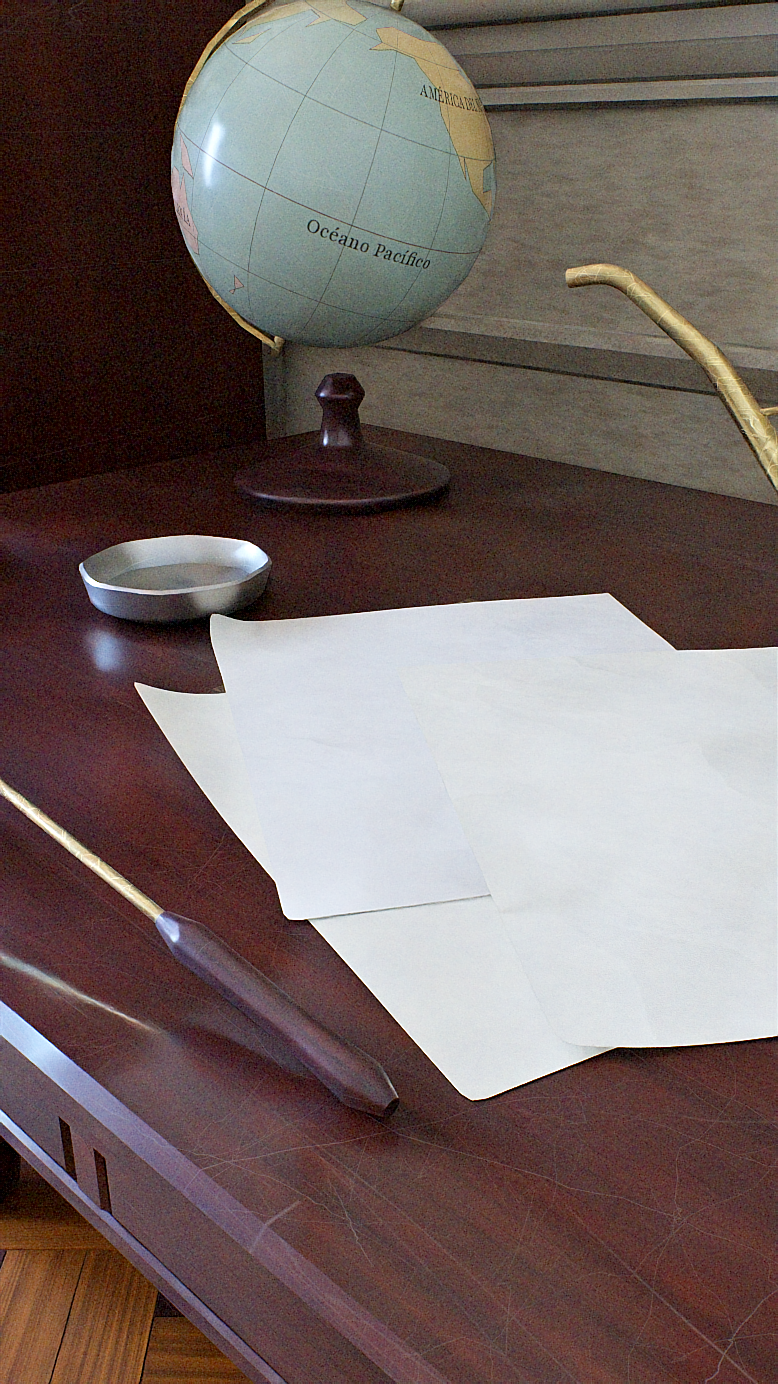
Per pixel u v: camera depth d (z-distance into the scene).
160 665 0.614
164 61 1.047
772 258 0.878
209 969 0.357
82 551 0.786
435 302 0.833
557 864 0.438
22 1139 0.468
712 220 0.901
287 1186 0.309
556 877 0.430
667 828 0.459
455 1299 0.278
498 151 1.012
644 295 0.649
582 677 0.588
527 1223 0.297
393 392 1.170
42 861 0.449
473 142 0.784
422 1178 0.311
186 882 0.435
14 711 0.567
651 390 0.976
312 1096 0.337
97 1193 0.430
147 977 0.386
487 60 0.975
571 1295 0.279
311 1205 0.303
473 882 0.429
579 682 0.583
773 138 0.853
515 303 1.043
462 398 1.113
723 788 0.486
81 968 0.391
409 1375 0.265
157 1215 0.400
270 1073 0.346
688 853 0.443
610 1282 0.282
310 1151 0.319
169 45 1.046
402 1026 0.363
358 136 0.741
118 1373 1.112
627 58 0.894
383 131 0.744
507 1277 0.283
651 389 0.975
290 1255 0.291
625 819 0.466
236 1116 0.331
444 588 0.715
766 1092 0.337
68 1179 0.449
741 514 0.847
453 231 0.791
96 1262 1.222
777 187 0.861
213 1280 0.384
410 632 0.647
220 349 1.163
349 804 0.479
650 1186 0.308
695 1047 0.354
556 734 0.532
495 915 0.413
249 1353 0.384
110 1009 0.372
